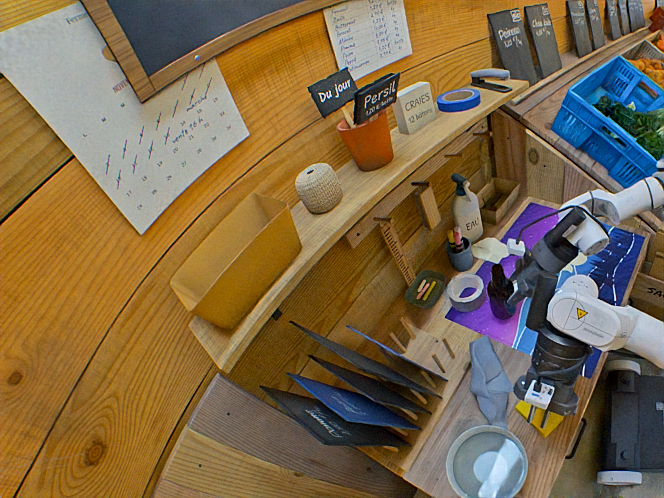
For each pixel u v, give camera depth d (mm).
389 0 443
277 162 432
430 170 823
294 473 614
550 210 1139
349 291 739
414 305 908
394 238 755
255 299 374
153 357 294
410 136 622
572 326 472
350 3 377
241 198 392
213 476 403
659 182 687
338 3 356
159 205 250
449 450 629
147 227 241
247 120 340
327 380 750
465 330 867
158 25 126
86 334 172
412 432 697
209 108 265
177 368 344
